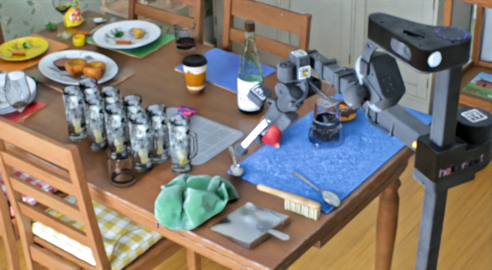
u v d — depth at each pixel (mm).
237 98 2717
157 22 4508
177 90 2775
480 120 1645
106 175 2338
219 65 2918
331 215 2155
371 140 2466
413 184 3608
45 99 2743
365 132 2506
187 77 2719
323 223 2127
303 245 2069
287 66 2051
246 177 2309
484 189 3558
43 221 2440
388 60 1627
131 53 3023
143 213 2196
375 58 1618
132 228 2537
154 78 2856
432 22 3857
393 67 1627
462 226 3334
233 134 2513
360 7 4080
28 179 2783
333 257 3191
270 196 2235
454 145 1611
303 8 4316
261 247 2047
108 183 2303
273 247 2046
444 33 1513
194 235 2098
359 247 3240
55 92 2785
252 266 2005
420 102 4109
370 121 1869
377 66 1616
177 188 2157
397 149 2419
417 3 3874
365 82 1643
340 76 1966
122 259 2423
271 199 2223
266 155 2406
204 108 2663
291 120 2115
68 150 2111
